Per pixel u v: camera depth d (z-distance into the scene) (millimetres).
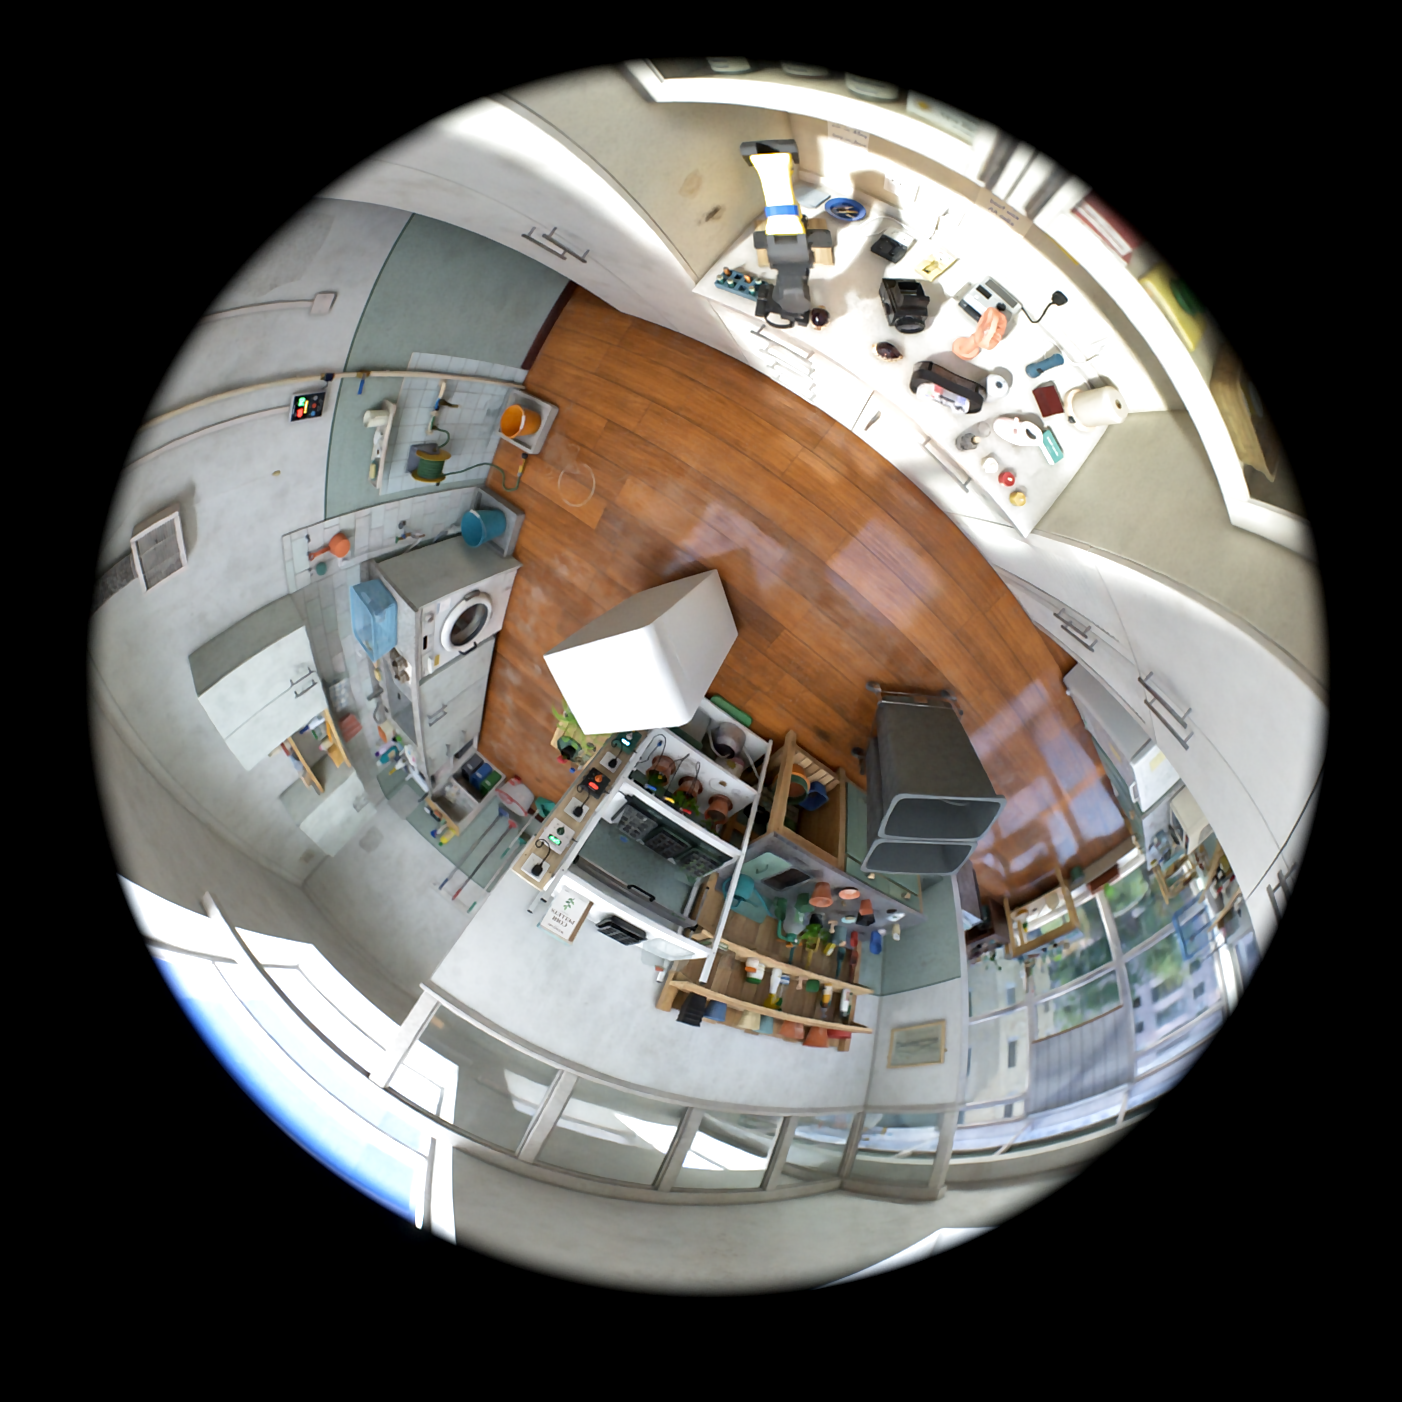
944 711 1566
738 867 1448
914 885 1742
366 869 2123
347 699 1696
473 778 3513
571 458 1700
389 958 1699
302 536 830
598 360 1365
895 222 276
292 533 761
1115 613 435
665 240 350
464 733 2748
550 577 2134
